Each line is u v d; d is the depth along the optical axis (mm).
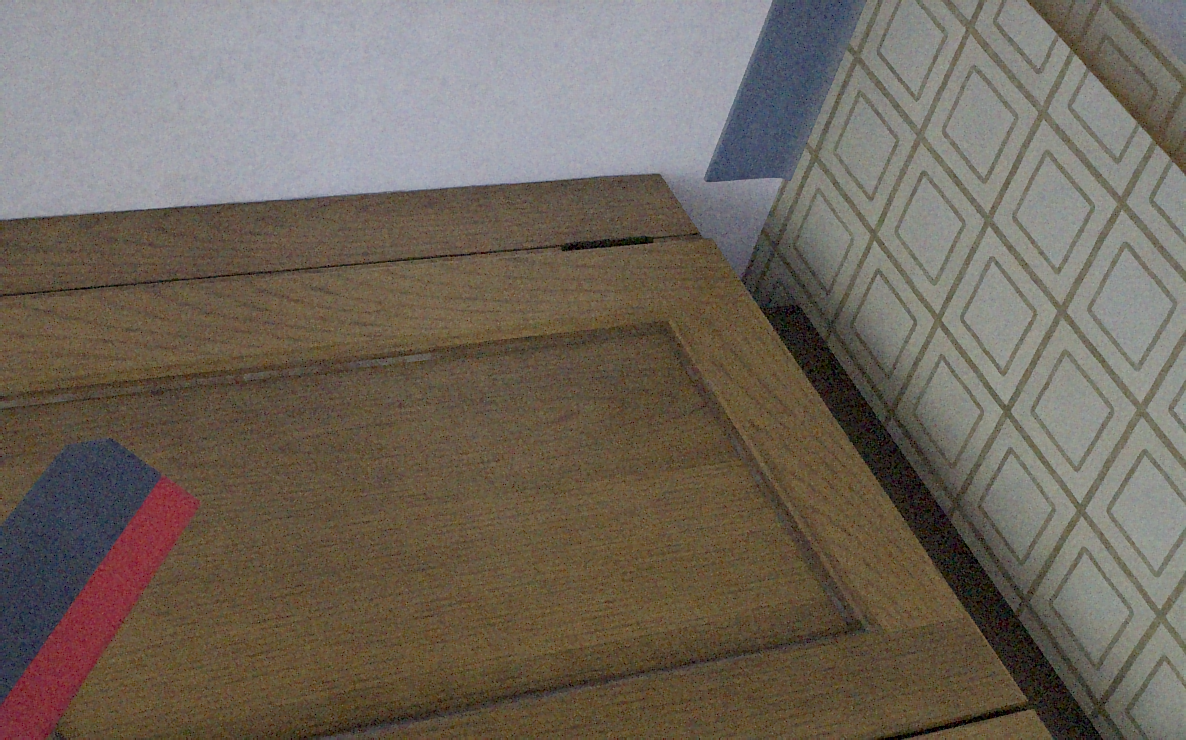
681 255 1274
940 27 1270
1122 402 1169
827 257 1392
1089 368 1189
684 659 1053
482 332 1176
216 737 944
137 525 133
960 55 1257
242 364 1110
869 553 1131
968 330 1276
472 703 997
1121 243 1158
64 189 1174
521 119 1285
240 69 1167
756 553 1121
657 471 1145
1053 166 1198
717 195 1410
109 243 1177
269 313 1139
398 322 1162
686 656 1055
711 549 1114
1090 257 1179
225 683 966
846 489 1163
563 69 1270
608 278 1239
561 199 1318
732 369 1210
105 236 1180
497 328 1181
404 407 1128
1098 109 1162
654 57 1296
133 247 1180
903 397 1337
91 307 1105
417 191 1285
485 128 1277
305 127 1216
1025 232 1223
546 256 1238
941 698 1069
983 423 1273
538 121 1292
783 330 1400
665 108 1331
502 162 1303
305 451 1085
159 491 136
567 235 1294
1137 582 1174
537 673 1021
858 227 1360
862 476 1174
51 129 1141
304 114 1209
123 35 1119
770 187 1427
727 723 1019
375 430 1110
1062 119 1188
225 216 1220
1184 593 1143
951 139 1272
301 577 1024
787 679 1050
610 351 1206
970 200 1262
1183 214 1116
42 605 124
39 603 124
